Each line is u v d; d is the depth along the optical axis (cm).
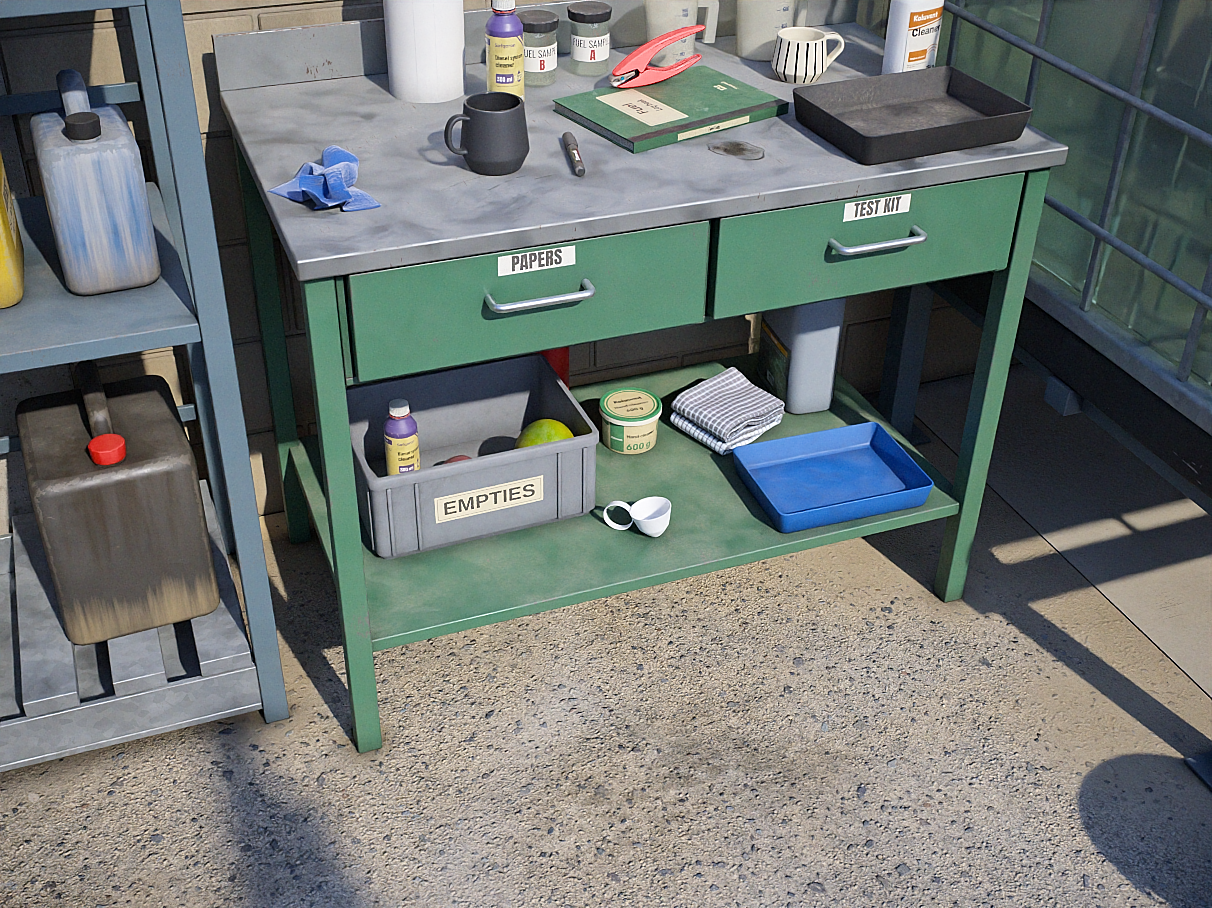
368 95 225.4
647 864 210.4
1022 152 209.1
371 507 228.7
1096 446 306.4
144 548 219.2
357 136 210.8
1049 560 272.8
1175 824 218.2
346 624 212.6
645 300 199.2
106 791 220.8
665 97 221.4
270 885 206.2
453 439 260.5
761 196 195.9
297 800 219.8
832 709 238.1
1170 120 204.7
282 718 234.0
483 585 229.0
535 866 209.8
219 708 228.6
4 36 217.3
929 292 287.6
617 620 256.4
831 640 252.6
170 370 256.9
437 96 222.5
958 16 248.2
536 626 254.7
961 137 207.4
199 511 220.5
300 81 229.7
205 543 224.1
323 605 258.7
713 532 241.7
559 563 234.1
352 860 210.2
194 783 222.4
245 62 224.8
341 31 227.7
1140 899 206.3
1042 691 242.4
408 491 227.4
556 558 235.2
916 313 289.4
